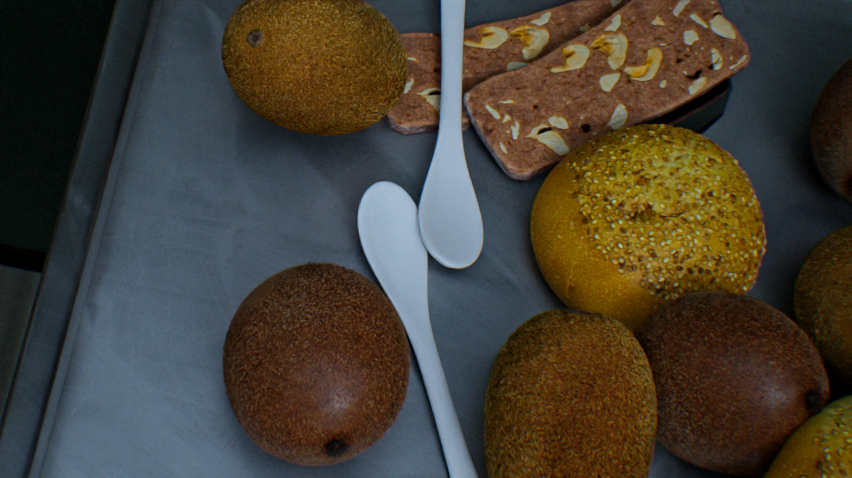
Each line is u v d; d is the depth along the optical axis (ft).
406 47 2.357
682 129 2.259
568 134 2.303
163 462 2.112
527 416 2.009
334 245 2.249
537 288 2.247
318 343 2.001
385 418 2.019
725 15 2.443
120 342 2.171
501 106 2.308
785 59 2.421
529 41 2.376
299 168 2.291
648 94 2.335
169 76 2.332
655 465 2.161
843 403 2.019
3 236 3.882
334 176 2.290
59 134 3.512
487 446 2.055
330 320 2.015
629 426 2.012
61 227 2.119
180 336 2.180
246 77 2.159
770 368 2.010
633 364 2.026
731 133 2.365
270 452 2.049
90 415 2.129
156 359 2.165
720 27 2.381
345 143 2.311
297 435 1.997
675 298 2.116
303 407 1.987
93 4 3.151
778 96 2.395
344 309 2.027
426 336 2.183
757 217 2.224
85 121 2.185
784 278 2.281
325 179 2.287
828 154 2.255
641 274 2.159
